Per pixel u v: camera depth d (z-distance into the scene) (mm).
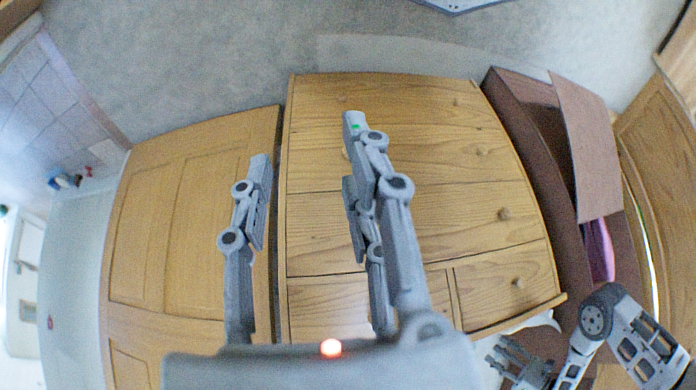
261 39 595
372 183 94
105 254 604
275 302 833
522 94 665
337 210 530
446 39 644
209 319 546
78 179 858
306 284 459
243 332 77
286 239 496
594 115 482
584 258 410
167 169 776
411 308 63
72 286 666
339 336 416
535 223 541
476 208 551
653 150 328
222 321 544
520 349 419
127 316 509
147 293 564
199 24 474
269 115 844
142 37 417
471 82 809
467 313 440
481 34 604
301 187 550
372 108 677
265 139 792
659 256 305
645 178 396
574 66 627
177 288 574
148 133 830
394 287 69
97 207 921
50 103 345
